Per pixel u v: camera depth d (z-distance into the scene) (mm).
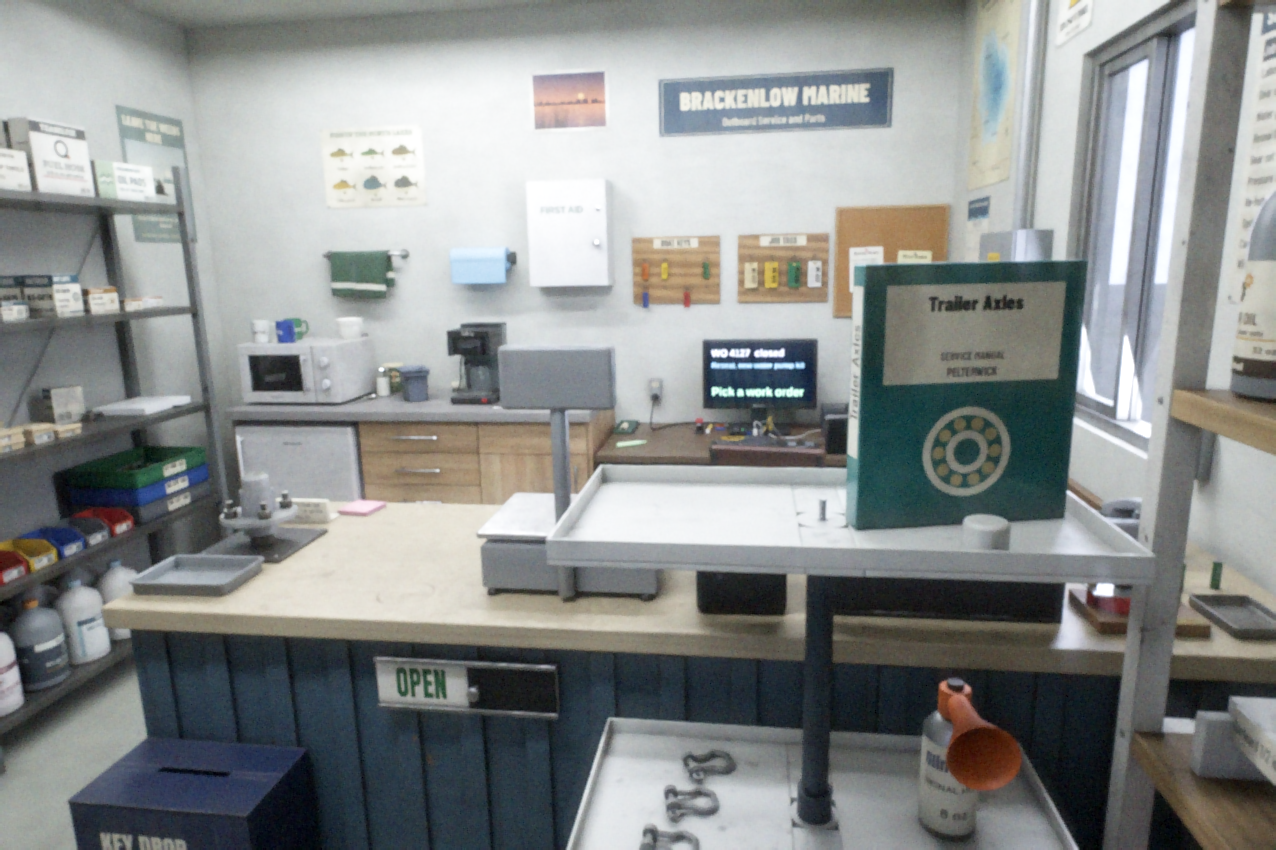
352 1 3375
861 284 834
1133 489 1783
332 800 1366
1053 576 749
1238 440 723
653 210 3592
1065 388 875
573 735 1276
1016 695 1162
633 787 1057
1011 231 2305
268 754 1323
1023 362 863
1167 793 840
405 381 3493
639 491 1049
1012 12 2638
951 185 3402
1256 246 744
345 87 3666
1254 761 782
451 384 3791
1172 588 879
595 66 3499
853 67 3359
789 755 1118
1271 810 782
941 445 872
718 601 1230
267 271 3903
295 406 3477
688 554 794
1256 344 748
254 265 3905
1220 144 784
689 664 1223
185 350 3740
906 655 1141
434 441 3350
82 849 1235
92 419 2962
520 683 1247
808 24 3349
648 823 963
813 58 3373
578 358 1198
